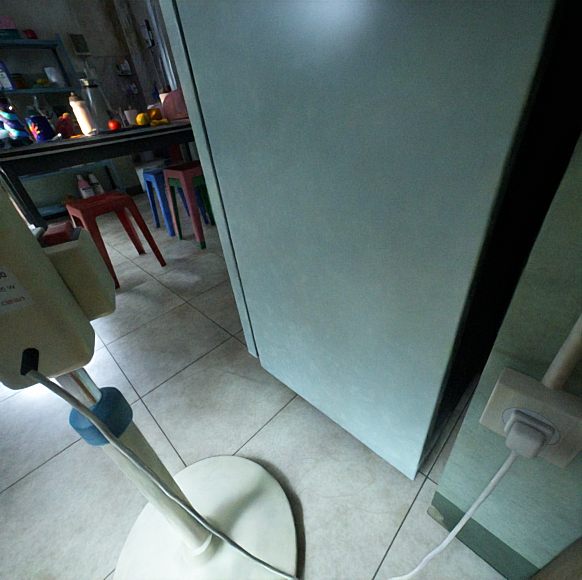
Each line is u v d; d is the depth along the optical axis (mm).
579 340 276
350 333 574
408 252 402
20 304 231
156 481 335
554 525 416
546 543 441
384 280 454
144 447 389
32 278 230
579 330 274
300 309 662
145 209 3019
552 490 392
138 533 643
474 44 261
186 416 911
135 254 2048
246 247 705
